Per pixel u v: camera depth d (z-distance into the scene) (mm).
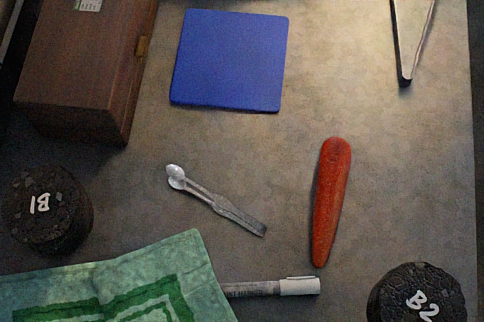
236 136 707
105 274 635
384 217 661
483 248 1500
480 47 1731
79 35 653
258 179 685
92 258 657
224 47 750
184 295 627
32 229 607
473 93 1673
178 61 745
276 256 649
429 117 706
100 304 629
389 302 562
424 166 682
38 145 714
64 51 645
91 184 692
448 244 645
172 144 707
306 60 743
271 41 751
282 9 775
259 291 620
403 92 720
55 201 617
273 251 652
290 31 761
